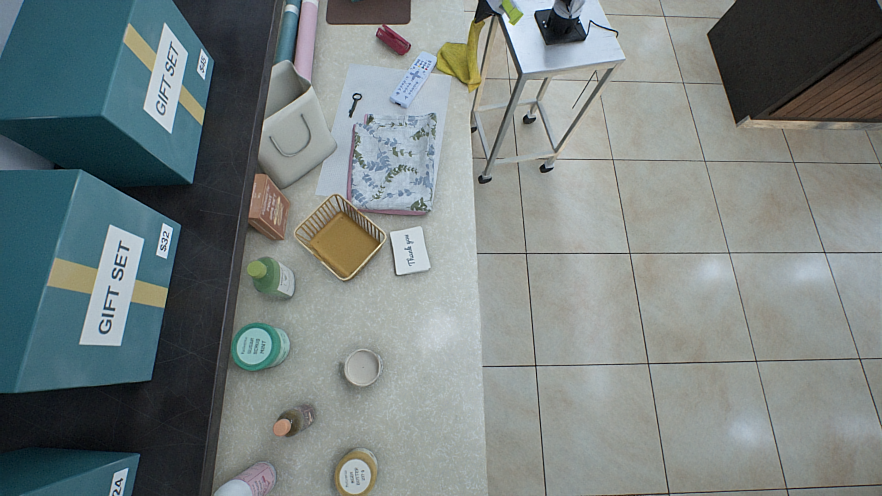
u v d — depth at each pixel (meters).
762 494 1.506
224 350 0.370
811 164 1.993
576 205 1.894
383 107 0.993
